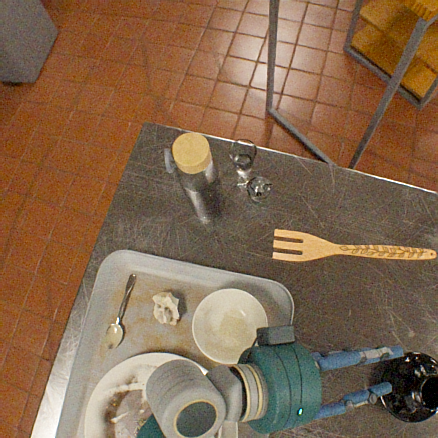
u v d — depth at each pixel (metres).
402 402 0.570
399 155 1.738
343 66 1.905
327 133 1.792
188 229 0.744
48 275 1.660
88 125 1.884
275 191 0.758
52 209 1.757
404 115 1.801
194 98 1.893
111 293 0.711
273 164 0.775
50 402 0.657
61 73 2.002
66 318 1.597
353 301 0.685
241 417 0.407
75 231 1.715
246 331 0.669
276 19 1.285
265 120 1.833
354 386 0.639
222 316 0.679
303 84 1.883
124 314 0.698
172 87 1.921
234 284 0.699
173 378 0.387
